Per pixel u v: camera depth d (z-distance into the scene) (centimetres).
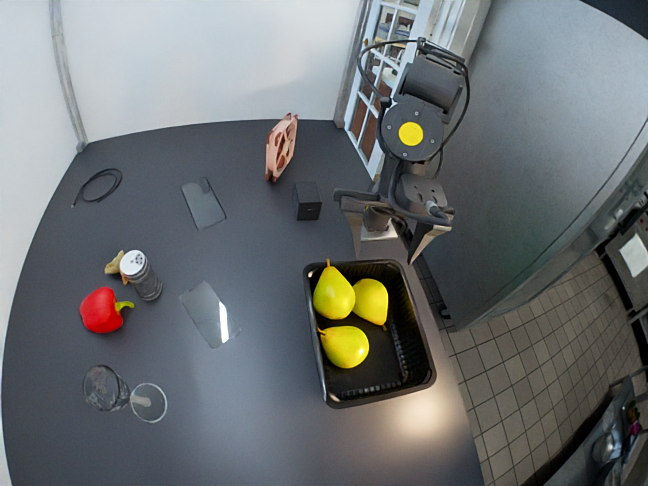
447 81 25.5
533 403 111.7
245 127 83.7
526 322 145.8
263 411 38.1
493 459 92.3
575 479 57.9
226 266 52.7
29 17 18.1
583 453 67.2
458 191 113.9
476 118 94.1
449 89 25.8
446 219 21.6
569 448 89.7
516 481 82.1
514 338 137.6
